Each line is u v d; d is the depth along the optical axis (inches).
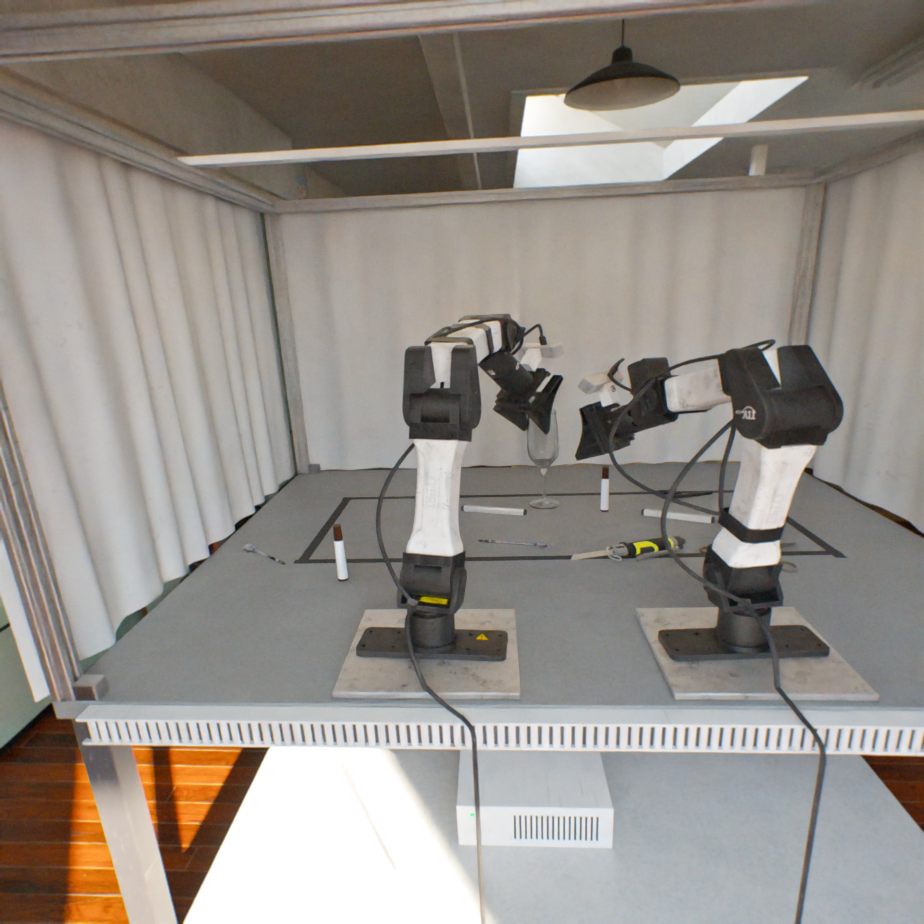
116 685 33.65
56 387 35.05
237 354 59.07
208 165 47.23
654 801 52.97
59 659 31.54
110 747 33.73
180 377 48.61
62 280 35.02
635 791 54.11
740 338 68.17
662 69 131.54
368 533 54.38
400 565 47.55
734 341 68.42
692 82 139.08
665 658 33.43
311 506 62.23
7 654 74.61
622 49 85.54
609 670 33.23
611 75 81.83
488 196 63.60
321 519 58.37
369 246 67.54
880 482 55.31
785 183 61.31
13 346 30.98
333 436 74.39
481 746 30.15
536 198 63.18
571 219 65.13
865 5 106.39
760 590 33.19
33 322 33.47
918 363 50.06
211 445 52.29
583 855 48.16
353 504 62.32
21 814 65.33
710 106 205.24
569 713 30.11
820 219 62.17
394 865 47.96
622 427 42.17
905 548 46.74
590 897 44.82
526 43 114.88
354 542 52.47
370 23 21.96
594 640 36.17
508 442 73.35
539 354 45.89
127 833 35.60
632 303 67.26
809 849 28.80
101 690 32.59
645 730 29.26
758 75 136.95
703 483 64.33
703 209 63.96
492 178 244.57
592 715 29.89
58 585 31.45
